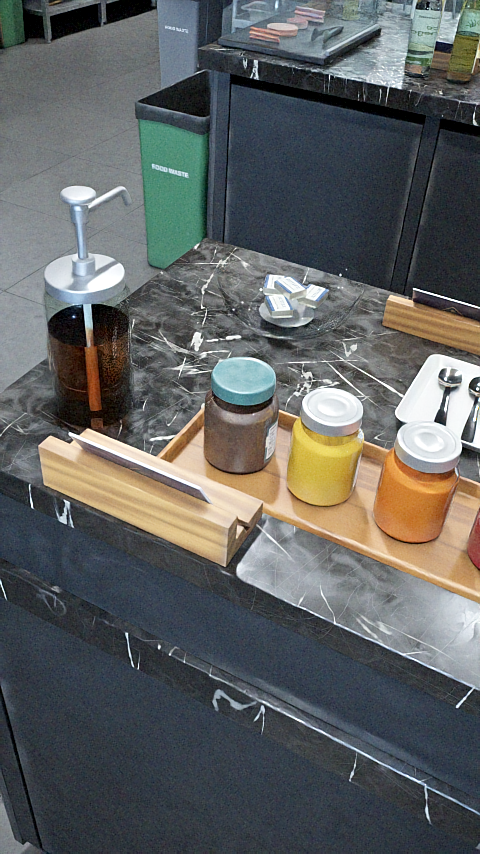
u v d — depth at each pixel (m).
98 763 0.953
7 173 3.654
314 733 0.611
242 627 0.595
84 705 0.876
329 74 2.022
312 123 2.149
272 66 2.080
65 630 0.720
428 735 0.557
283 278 1.043
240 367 0.784
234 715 0.656
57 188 3.551
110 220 3.323
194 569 0.574
